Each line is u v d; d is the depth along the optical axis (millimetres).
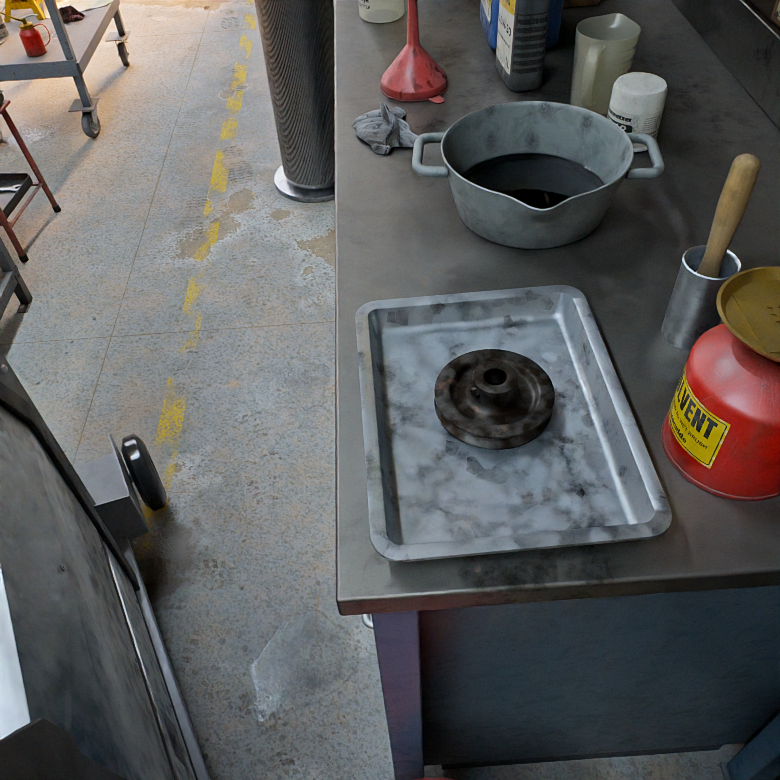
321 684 1424
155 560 1627
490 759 1245
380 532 601
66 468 1158
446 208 970
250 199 2600
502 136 997
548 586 598
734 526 626
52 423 1918
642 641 905
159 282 2302
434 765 1317
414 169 894
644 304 823
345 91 1214
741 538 618
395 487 665
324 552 1622
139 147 2889
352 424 723
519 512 642
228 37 3589
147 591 1577
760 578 605
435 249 910
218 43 3545
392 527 627
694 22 1314
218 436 1863
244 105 3092
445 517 642
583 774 1296
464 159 978
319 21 2177
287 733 1365
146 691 1061
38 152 2898
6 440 937
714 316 737
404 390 747
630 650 924
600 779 1289
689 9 1331
